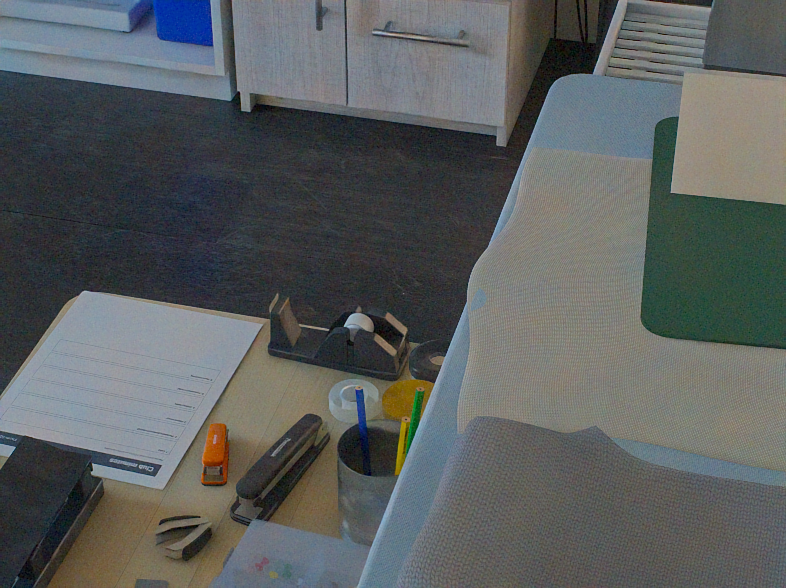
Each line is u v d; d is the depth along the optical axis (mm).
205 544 1616
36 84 3248
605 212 1262
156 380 1813
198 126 3124
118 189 2951
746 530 978
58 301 2689
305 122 3136
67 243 2819
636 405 1083
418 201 2922
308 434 1700
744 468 1037
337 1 2960
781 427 1066
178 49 3155
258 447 1730
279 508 1658
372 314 1822
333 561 1601
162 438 1738
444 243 2820
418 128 3119
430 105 3032
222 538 1625
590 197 1278
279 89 3095
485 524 940
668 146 1332
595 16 3350
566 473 1007
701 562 953
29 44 3179
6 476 1601
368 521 1585
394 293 2707
